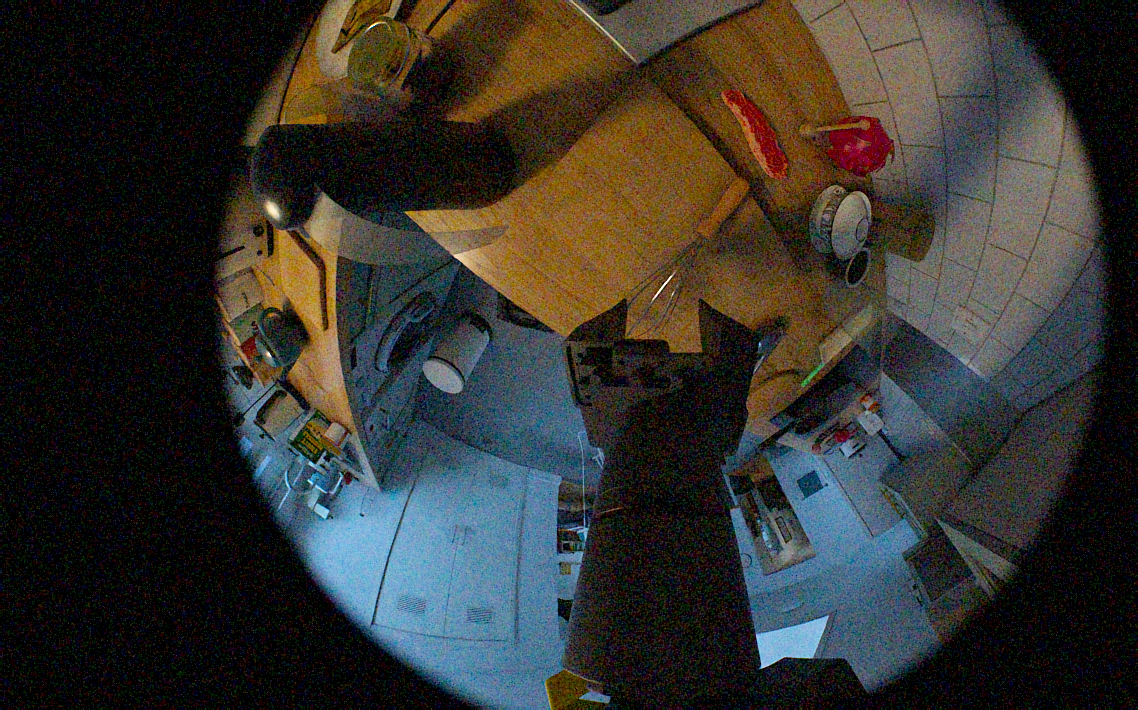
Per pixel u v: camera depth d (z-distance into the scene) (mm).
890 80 140
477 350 1077
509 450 1923
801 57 189
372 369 463
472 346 1038
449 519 1027
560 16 130
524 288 276
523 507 1703
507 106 170
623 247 259
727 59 188
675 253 276
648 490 59
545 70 161
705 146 221
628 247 260
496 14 106
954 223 185
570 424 1826
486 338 1197
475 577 759
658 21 146
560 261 250
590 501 3157
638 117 194
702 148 222
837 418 907
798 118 236
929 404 492
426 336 962
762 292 335
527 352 1370
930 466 411
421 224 197
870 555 1073
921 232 204
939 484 340
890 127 195
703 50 179
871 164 208
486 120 170
